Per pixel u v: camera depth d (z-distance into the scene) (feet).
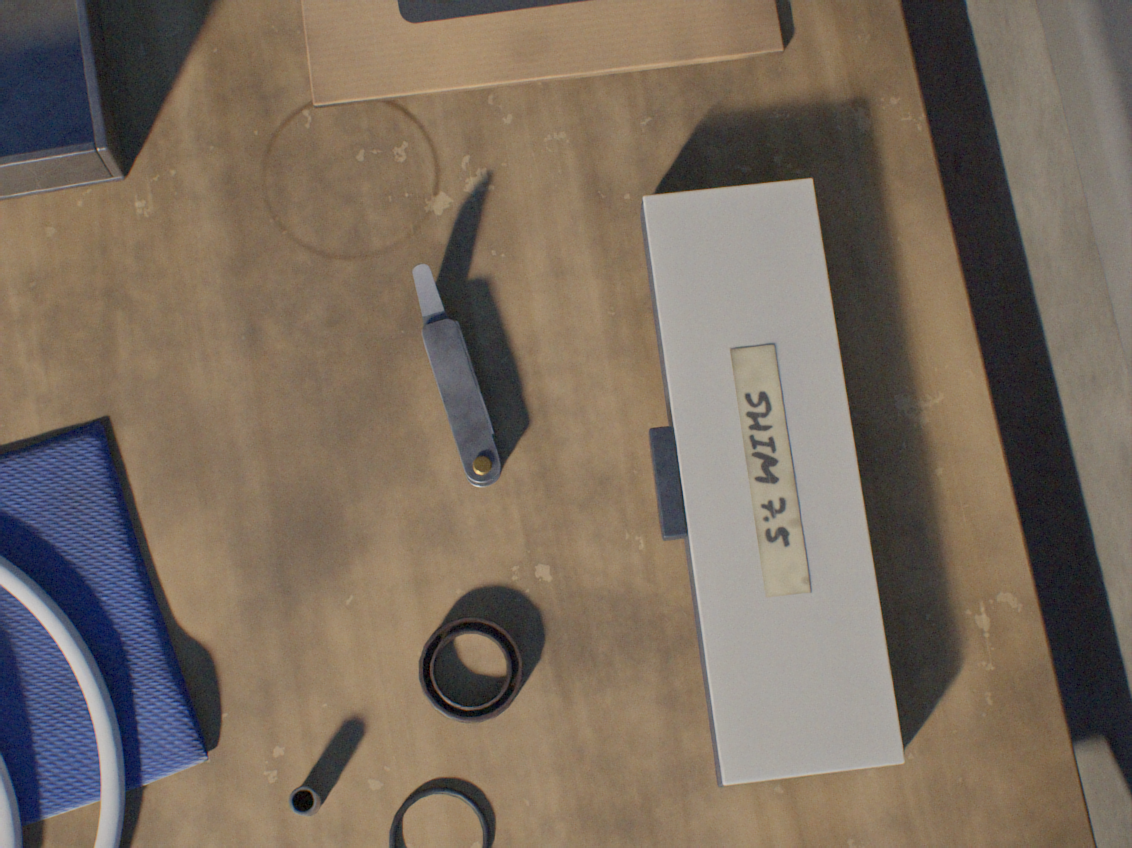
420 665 2.118
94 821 2.090
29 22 2.288
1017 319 2.413
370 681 2.135
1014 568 2.189
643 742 2.129
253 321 2.226
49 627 2.106
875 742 2.075
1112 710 2.296
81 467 2.171
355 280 2.241
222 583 2.154
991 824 2.122
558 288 2.247
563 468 2.198
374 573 2.163
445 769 2.115
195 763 2.100
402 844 2.095
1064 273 2.207
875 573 2.182
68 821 2.089
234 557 2.161
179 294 2.230
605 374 2.225
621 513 2.188
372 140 2.282
